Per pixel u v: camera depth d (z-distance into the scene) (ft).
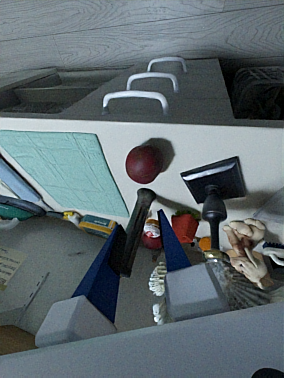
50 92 2.142
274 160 0.772
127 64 2.786
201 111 1.002
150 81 1.647
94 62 2.904
